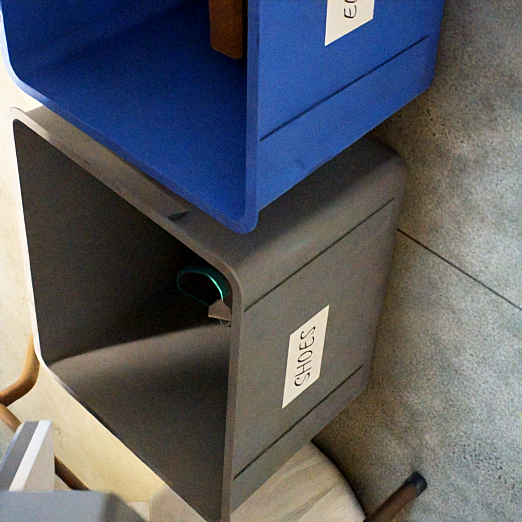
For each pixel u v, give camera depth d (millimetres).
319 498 1588
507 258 1190
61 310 1493
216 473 1400
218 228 1105
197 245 1067
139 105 1140
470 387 1339
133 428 1447
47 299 1458
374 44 1014
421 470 1500
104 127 1111
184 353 1544
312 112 980
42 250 1398
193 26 1260
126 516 222
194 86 1166
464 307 1279
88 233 1445
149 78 1179
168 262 1614
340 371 1385
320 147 1025
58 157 1326
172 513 1593
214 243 1086
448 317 1308
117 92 1159
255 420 1254
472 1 1062
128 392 1491
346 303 1288
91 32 1234
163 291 1627
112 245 1496
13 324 2379
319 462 1627
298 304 1185
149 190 1134
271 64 901
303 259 1139
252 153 930
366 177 1196
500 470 1373
